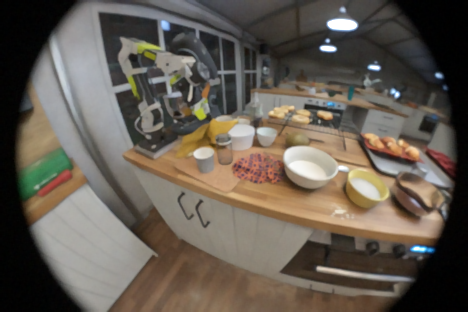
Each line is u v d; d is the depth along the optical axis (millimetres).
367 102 1635
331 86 3300
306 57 6328
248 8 1653
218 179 397
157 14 875
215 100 806
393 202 259
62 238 323
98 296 417
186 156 485
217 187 370
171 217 747
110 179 864
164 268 830
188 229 729
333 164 334
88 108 665
